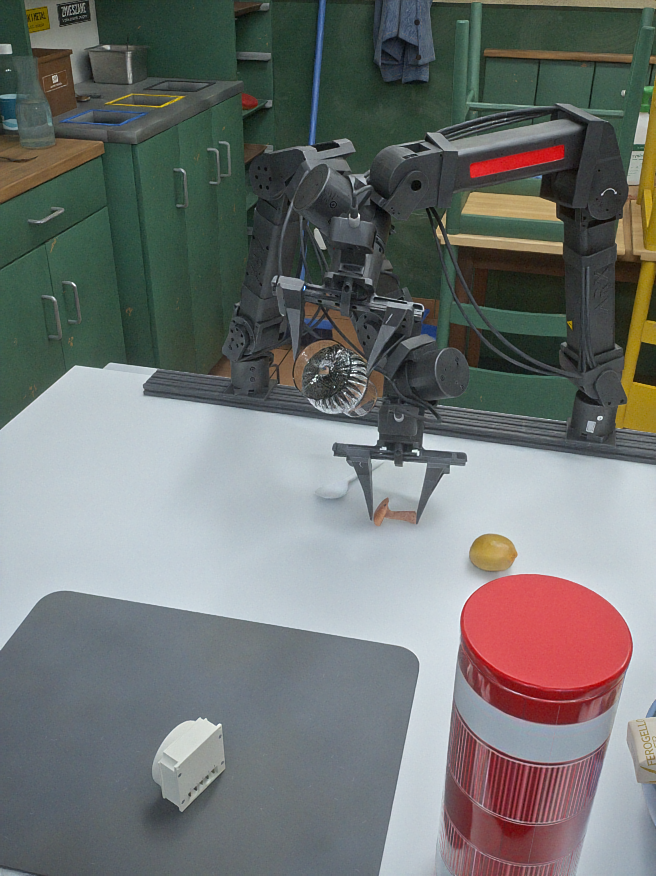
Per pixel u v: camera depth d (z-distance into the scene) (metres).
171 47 2.838
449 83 3.067
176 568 1.066
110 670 0.917
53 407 1.408
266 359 1.378
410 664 0.927
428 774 0.813
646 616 0.998
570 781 0.581
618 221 1.887
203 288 2.762
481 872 0.643
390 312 0.954
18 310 1.943
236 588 1.035
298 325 0.967
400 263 3.440
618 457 1.278
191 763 0.758
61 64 2.343
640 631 0.977
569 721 0.548
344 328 3.431
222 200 2.817
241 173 2.950
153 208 2.343
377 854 0.740
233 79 2.839
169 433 1.340
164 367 2.554
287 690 0.895
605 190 1.055
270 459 1.278
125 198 2.288
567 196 1.091
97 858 0.735
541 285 2.881
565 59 2.882
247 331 1.320
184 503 1.182
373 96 3.153
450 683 0.910
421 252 3.396
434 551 1.097
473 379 2.091
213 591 1.030
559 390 2.056
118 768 0.812
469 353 2.855
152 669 0.919
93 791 0.791
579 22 2.873
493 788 0.595
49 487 1.213
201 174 2.624
